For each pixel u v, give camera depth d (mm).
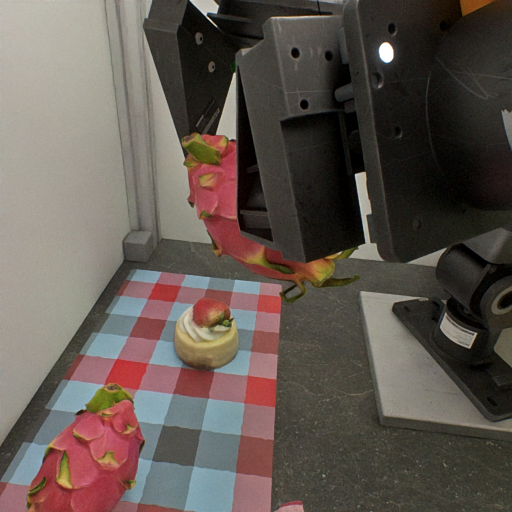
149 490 375
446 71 114
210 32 251
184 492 375
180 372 490
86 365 491
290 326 569
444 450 425
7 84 361
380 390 462
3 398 400
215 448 412
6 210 376
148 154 626
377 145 112
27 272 418
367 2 107
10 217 383
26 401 440
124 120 599
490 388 460
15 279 400
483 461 417
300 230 128
